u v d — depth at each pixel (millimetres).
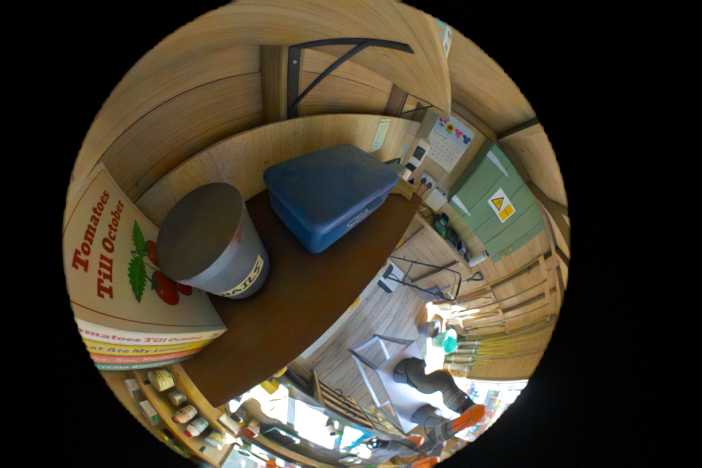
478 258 708
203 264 77
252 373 120
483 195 447
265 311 165
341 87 238
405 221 261
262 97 165
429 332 1363
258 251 143
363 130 338
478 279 830
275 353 139
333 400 722
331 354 1389
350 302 180
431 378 388
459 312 1185
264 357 134
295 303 174
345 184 172
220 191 109
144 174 99
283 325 159
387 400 930
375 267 208
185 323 80
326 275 196
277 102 158
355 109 341
